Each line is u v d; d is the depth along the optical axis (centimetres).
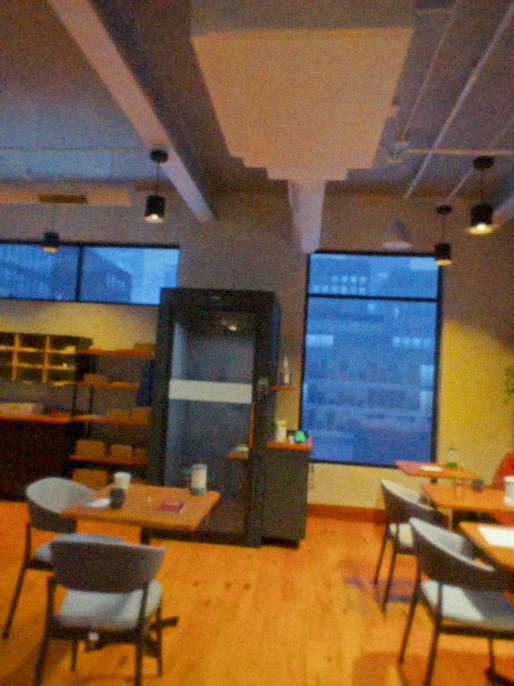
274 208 549.3
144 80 301.1
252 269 547.5
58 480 300.4
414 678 248.5
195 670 244.3
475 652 276.2
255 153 269.1
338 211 541.3
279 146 259.2
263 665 251.9
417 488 513.6
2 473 512.8
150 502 271.8
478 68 292.2
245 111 226.5
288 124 235.9
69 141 452.7
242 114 229.3
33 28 301.5
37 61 332.8
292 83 202.7
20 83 362.0
